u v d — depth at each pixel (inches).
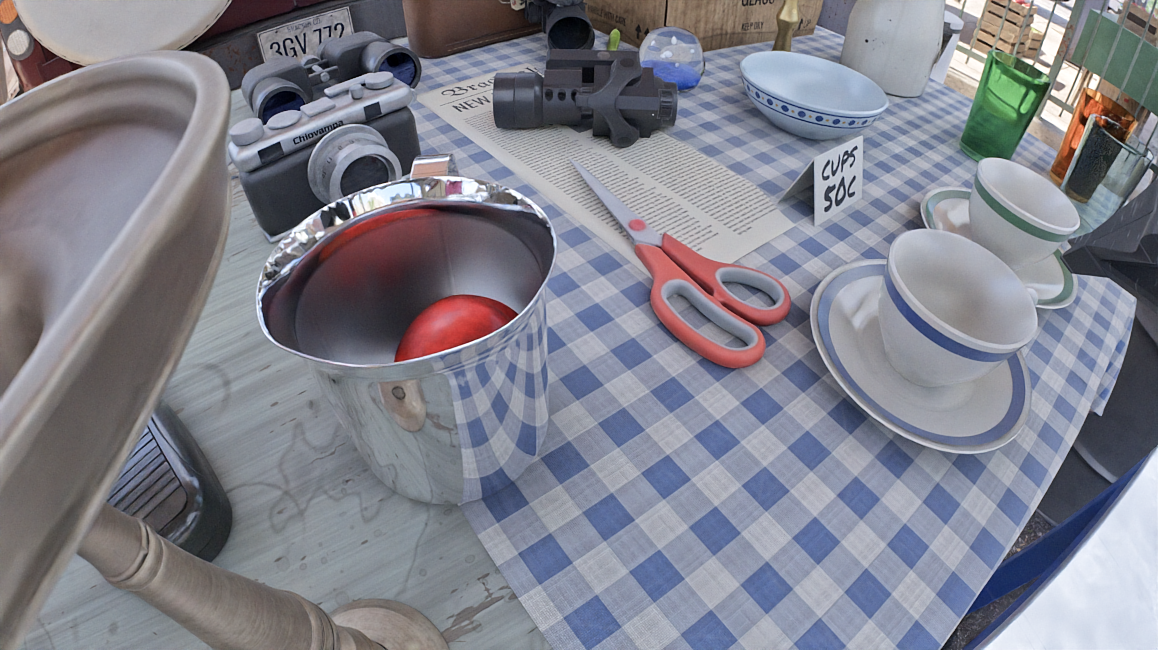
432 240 8.99
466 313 7.84
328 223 7.75
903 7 18.36
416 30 21.50
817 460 9.32
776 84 19.28
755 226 13.97
